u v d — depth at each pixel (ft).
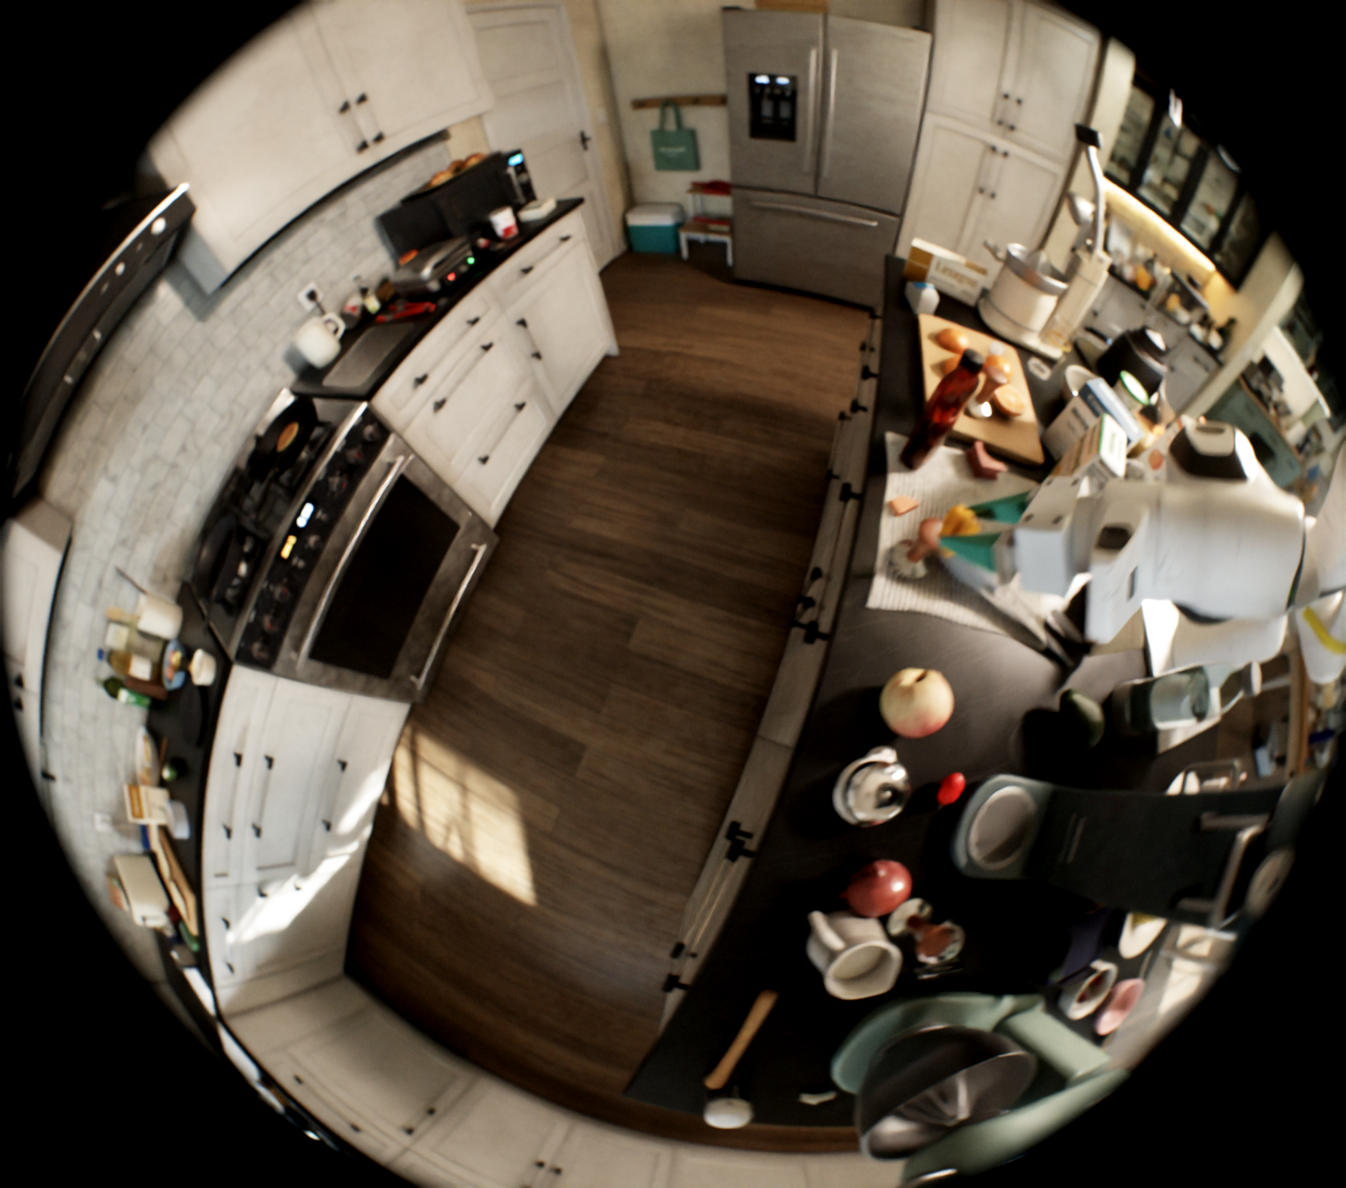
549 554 5.270
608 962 3.229
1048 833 1.016
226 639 1.931
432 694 4.656
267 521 2.314
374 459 3.008
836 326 6.626
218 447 2.395
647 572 5.051
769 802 1.900
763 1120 0.630
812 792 1.375
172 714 1.650
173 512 1.998
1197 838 0.316
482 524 4.795
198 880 1.051
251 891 1.665
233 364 2.226
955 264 2.200
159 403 1.495
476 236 3.431
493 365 4.108
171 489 1.919
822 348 6.383
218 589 1.819
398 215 2.859
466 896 3.588
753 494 5.340
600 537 5.295
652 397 6.178
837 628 1.612
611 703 4.479
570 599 5.004
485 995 2.947
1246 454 0.279
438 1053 2.101
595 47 3.542
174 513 2.013
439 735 4.441
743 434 5.737
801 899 1.203
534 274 3.997
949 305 2.435
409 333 2.911
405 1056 1.734
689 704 4.408
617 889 3.628
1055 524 0.698
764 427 5.760
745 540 5.099
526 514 5.548
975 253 4.727
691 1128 1.778
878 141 3.474
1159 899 0.325
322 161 1.431
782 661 4.085
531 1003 2.934
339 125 1.271
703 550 5.097
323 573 2.707
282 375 2.900
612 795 4.073
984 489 1.789
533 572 5.192
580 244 4.462
